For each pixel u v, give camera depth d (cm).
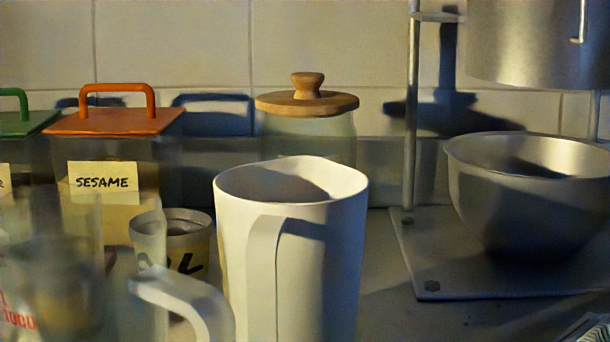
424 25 82.2
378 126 85.6
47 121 74.2
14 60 83.8
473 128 85.5
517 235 63.2
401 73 83.8
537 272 64.8
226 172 50.6
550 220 61.1
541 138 77.3
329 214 44.1
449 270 66.0
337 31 82.6
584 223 61.7
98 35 82.9
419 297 60.7
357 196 45.5
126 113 76.4
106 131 67.7
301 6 81.9
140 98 85.0
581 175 74.5
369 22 82.3
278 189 54.3
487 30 61.8
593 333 47.9
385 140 83.9
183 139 84.1
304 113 63.8
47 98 85.1
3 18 82.3
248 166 52.5
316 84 67.1
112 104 85.2
